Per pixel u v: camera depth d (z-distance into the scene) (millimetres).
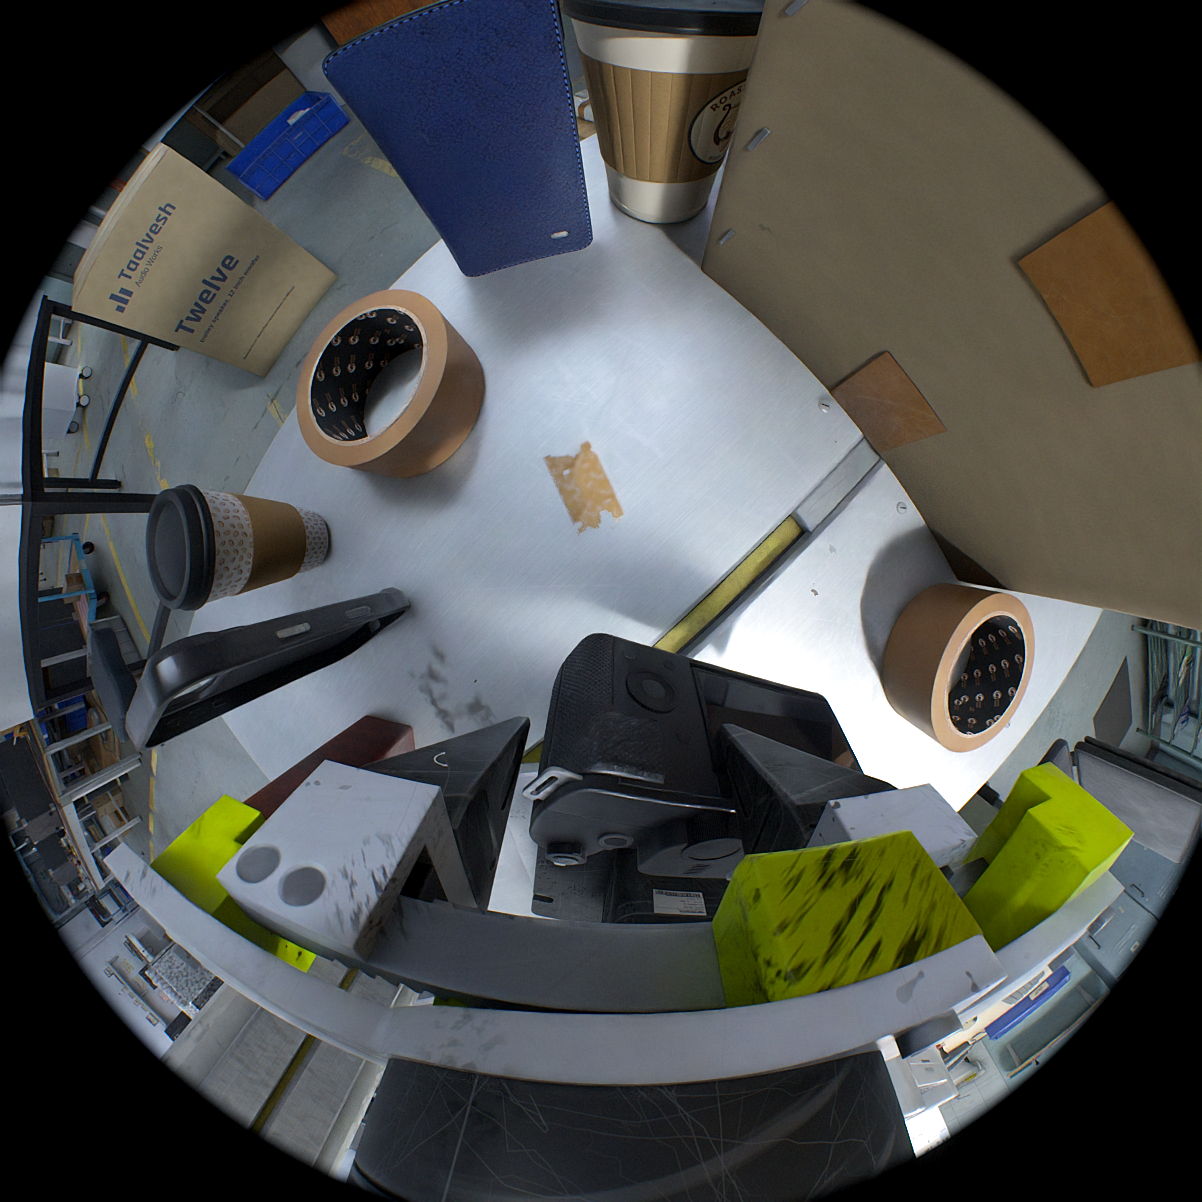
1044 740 944
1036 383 69
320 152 762
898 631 193
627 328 187
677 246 175
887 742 211
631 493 201
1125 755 327
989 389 91
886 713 208
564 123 87
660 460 197
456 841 53
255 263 592
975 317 75
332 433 164
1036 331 57
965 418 112
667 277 180
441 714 227
